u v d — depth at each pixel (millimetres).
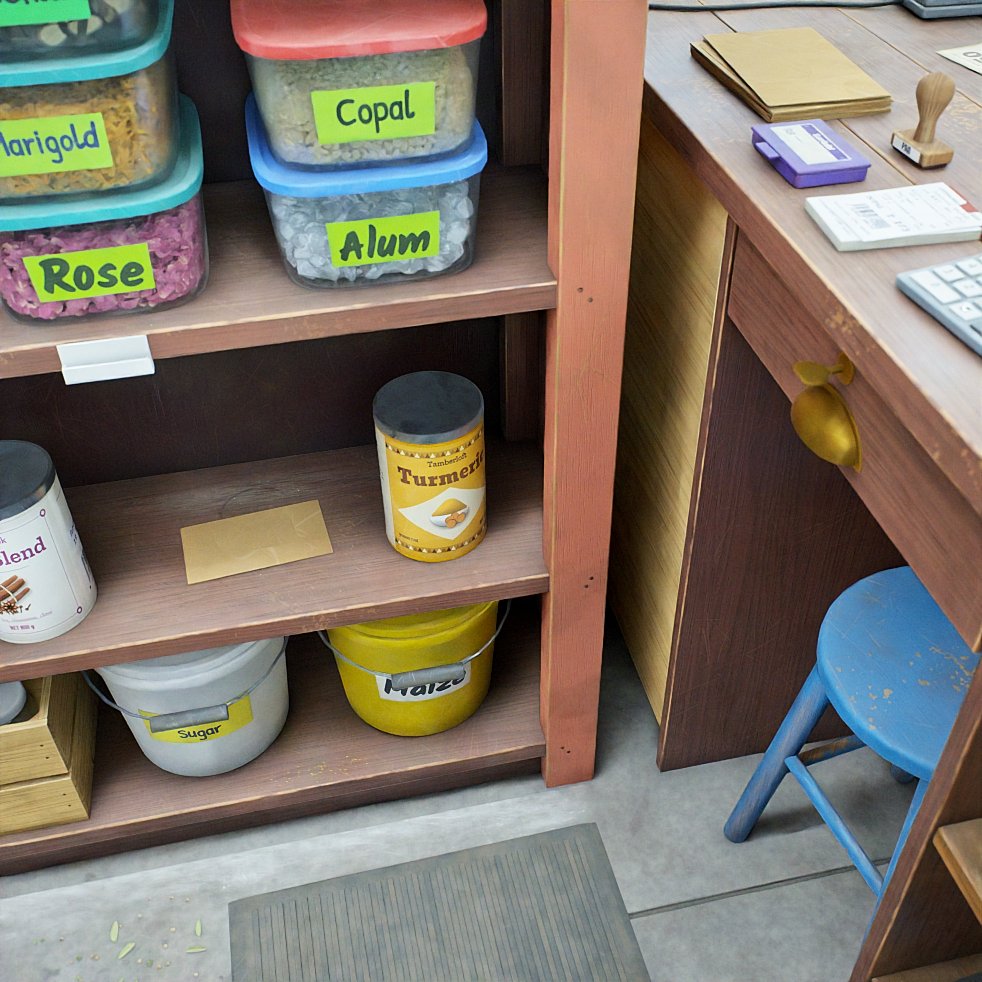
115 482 1422
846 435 845
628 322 1387
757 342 1003
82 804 1379
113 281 957
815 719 1268
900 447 783
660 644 1463
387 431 1195
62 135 870
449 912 1401
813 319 886
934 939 951
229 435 1420
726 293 1059
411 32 886
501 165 1226
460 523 1273
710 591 1335
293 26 902
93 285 955
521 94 1175
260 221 1130
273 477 1425
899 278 787
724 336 1091
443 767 1472
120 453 1402
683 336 1194
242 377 1369
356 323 1010
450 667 1355
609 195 976
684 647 1394
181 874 1455
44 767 1320
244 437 1427
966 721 751
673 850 1471
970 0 1235
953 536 733
